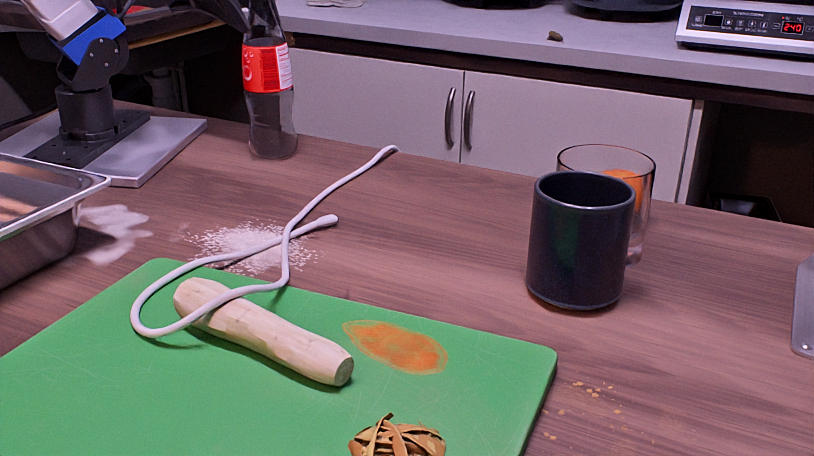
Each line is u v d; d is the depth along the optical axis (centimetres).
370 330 57.5
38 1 83.9
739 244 74.4
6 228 60.7
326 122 198.3
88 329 57.3
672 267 70.0
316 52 191.7
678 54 157.6
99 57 88.1
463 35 171.8
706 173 210.9
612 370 55.7
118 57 89.3
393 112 188.3
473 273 68.5
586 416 51.1
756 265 70.6
